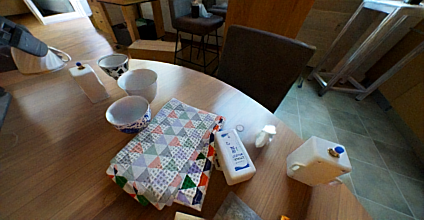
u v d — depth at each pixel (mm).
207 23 1191
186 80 443
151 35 2228
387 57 1561
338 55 1895
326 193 228
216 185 229
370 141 1190
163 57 1692
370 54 1507
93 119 314
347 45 1775
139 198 205
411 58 1193
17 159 243
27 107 330
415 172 1012
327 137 1198
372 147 1147
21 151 254
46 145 264
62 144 267
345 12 1632
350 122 1339
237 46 609
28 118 307
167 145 255
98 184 222
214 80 450
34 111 322
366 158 1073
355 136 1220
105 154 257
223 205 206
